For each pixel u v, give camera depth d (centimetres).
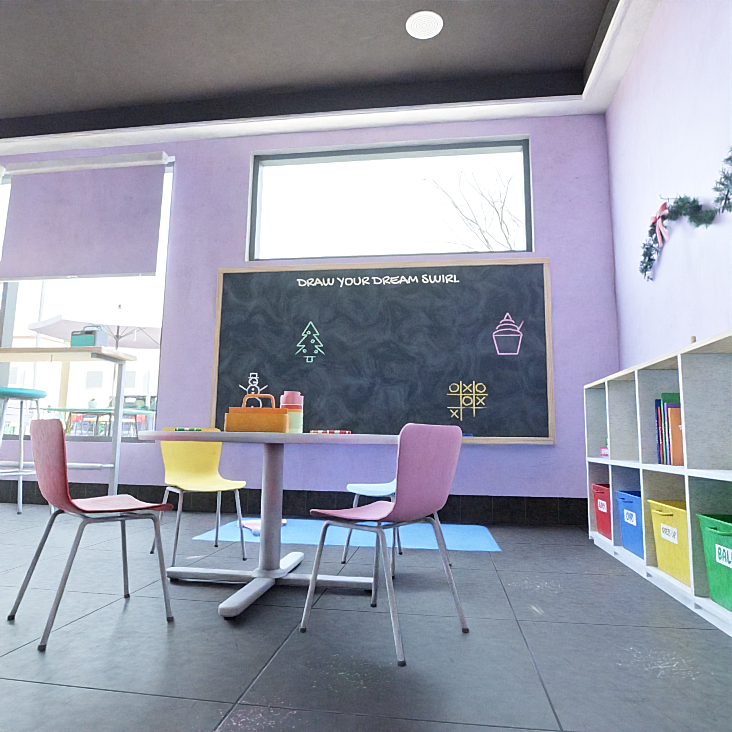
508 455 339.8
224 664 119.0
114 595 168.5
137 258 389.7
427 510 139.7
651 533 195.4
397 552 242.0
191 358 379.2
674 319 256.0
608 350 339.9
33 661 117.5
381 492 206.8
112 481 353.8
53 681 108.2
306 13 305.3
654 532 190.8
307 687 108.7
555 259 352.5
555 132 364.4
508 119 370.4
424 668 118.8
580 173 358.0
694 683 111.6
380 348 358.7
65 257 398.5
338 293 368.1
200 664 118.7
